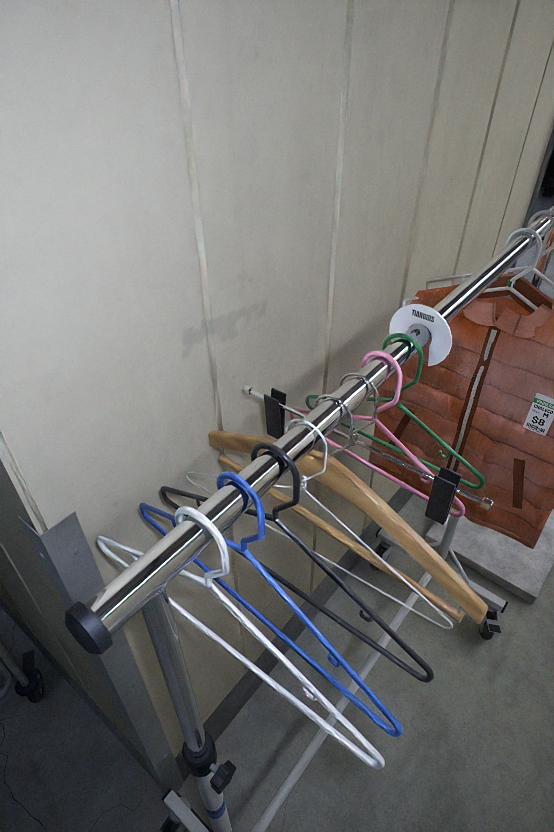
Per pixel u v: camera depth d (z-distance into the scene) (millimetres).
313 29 692
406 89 924
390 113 916
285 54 671
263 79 660
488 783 1503
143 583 407
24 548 839
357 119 848
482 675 1725
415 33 876
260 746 1574
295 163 773
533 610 1896
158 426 776
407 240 1184
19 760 1555
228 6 579
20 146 471
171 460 835
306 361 1049
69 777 1521
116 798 1482
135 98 537
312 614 1841
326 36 716
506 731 1602
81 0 462
